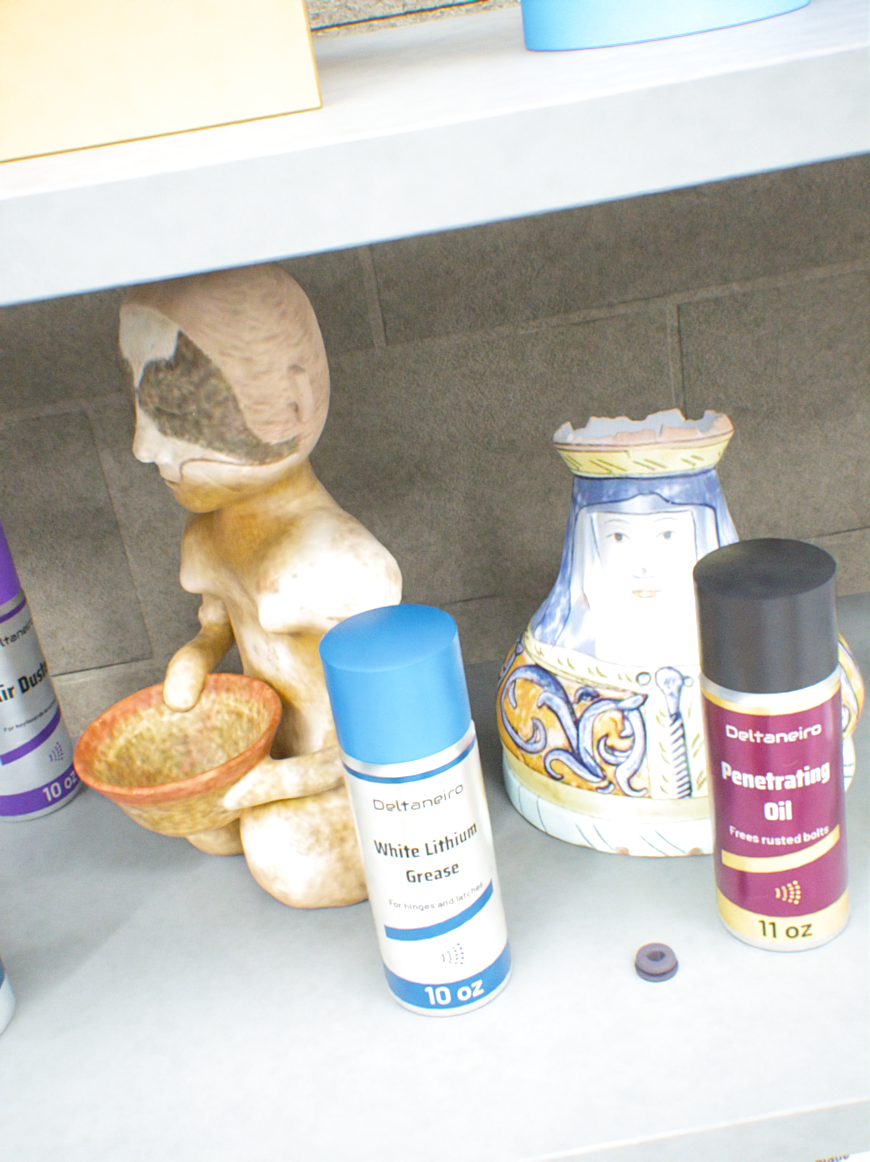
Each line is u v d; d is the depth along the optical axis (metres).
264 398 0.674
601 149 0.432
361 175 0.428
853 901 0.725
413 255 0.934
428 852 0.650
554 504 1.019
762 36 0.484
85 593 1.013
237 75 0.491
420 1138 0.629
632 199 0.932
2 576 0.863
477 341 0.963
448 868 0.656
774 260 0.959
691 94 0.428
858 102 0.434
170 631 1.032
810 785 0.656
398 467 0.996
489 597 1.046
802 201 0.944
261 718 0.780
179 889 0.824
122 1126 0.664
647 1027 0.667
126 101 0.489
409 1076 0.663
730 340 0.980
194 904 0.809
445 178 0.431
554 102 0.425
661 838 0.775
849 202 0.948
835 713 0.651
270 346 0.669
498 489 1.010
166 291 0.675
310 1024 0.705
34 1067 0.709
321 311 0.943
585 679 0.780
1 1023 0.733
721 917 0.722
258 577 0.726
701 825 0.771
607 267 0.950
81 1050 0.715
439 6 0.872
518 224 0.932
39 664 0.898
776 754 0.647
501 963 0.698
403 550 1.023
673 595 0.764
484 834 0.669
